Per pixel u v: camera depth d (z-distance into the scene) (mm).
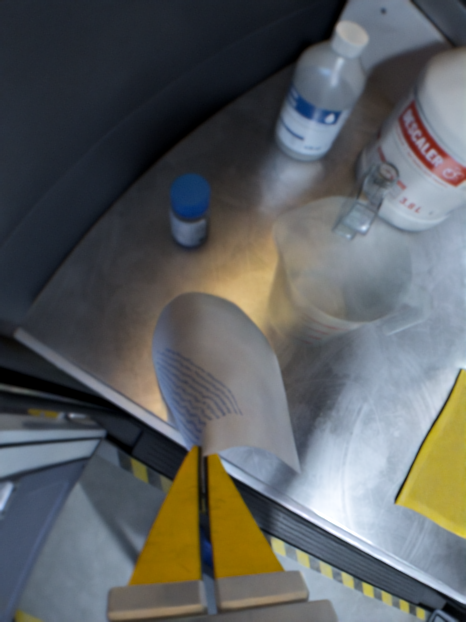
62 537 929
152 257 279
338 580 1538
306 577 1458
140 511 1070
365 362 434
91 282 252
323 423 423
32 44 73
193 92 233
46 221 202
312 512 438
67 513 929
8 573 647
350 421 440
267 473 399
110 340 279
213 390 184
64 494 818
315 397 411
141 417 313
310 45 303
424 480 511
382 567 1648
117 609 80
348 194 367
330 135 291
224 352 217
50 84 102
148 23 118
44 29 71
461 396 516
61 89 112
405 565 528
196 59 192
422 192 331
